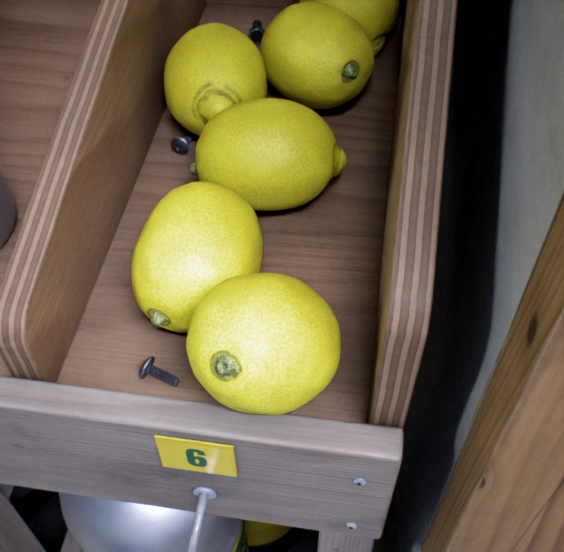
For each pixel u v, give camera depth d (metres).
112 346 0.435
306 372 0.350
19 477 0.461
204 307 0.356
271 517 0.447
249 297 0.349
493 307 0.325
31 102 0.582
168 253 0.393
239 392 0.344
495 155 0.365
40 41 0.635
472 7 0.534
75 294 0.432
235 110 0.462
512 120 0.331
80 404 0.385
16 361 0.387
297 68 0.520
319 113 0.568
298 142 0.451
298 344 0.345
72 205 0.413
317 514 0.432
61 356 0.422
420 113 0.336
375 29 0.578
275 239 0.486
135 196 0.514
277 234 0.489
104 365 0.427
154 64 0.533
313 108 0.555
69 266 0.418
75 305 0.434
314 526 0.447
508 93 0.348
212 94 0.494
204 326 0.349
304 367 0.348
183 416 0.380
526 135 0.297
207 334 0.347
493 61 0.406
